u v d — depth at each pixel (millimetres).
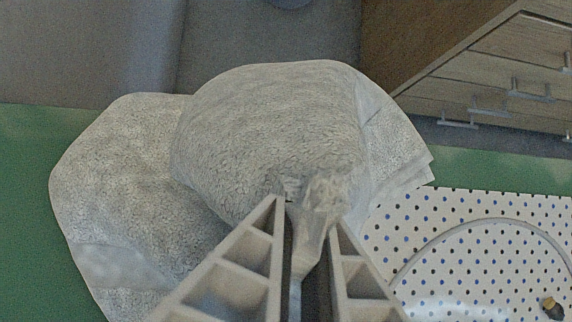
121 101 211
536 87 747
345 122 104
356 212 72
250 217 56
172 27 896
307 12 1116
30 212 205
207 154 117
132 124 204
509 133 1197
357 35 1136
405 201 245
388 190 227
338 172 60
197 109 173
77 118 216
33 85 310
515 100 842
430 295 241
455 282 245
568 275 263
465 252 249
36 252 203
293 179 70
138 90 655
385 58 922
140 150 198
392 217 242
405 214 244
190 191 200
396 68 850
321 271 52
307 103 120
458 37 598
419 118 1141
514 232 258
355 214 72
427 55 704
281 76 171
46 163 210
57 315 201
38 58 313
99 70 462
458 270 246
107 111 205
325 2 1130
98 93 467
